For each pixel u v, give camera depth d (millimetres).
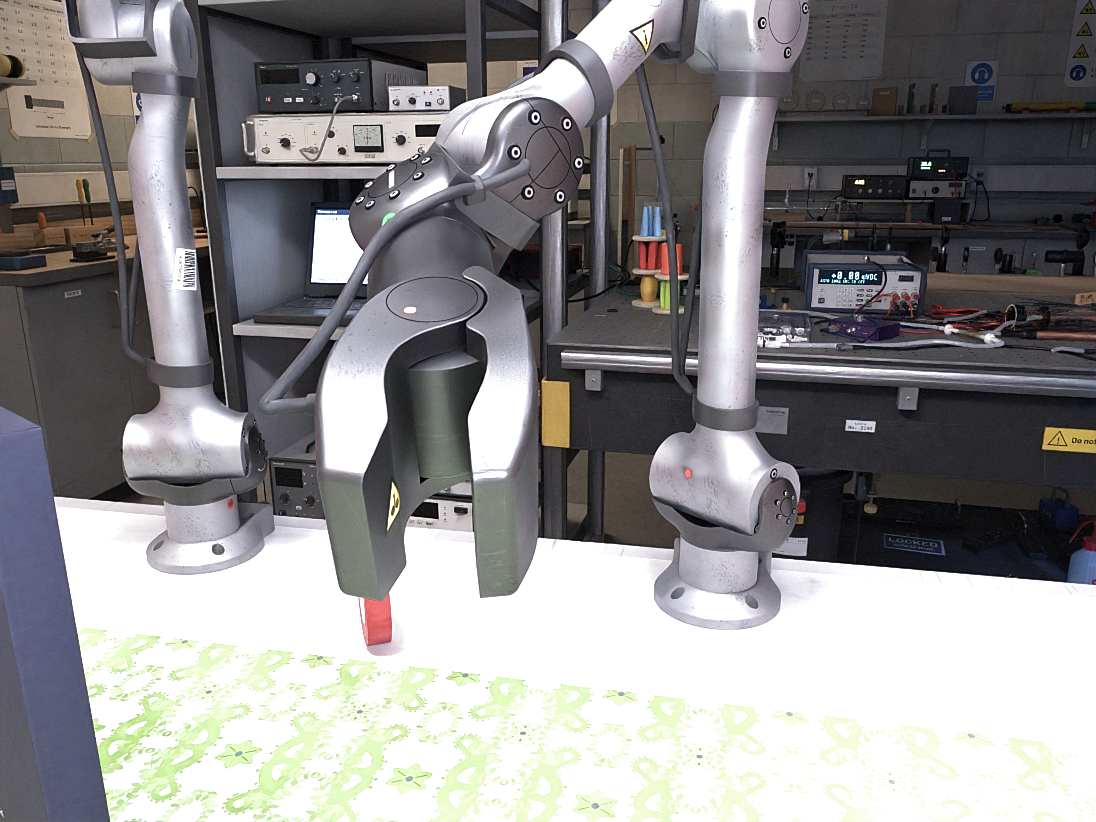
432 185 459
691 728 583
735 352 673
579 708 604
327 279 2073
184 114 734
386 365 322
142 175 730
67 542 876
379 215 461
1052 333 1669
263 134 1803
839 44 4696
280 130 1791
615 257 5314
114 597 766
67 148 3732
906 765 546
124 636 698
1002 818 502
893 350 1594
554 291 1989
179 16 705
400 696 619
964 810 509
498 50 2434
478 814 507
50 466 2915
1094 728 585
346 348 330
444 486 389
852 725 585
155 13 689
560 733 578
